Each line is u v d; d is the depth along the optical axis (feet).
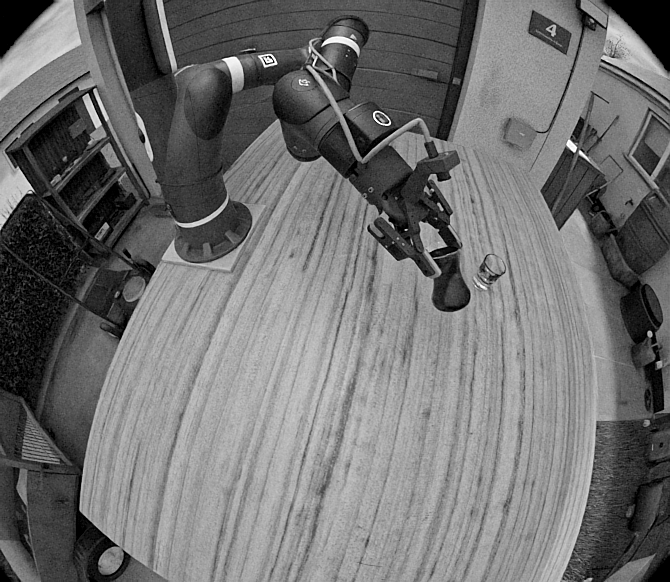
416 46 2.481
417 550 0.954
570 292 1.682
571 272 1.787
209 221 1.581
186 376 1.419
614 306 4.606
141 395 1.348
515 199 2.227
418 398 1.361
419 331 1.544
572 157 2.873
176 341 1.522
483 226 1.983
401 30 2.266
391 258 1.795
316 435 1.283
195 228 1.574
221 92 0.959
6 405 1.823
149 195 6.330
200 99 0.915
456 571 0.847
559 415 1.232
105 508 0.944
